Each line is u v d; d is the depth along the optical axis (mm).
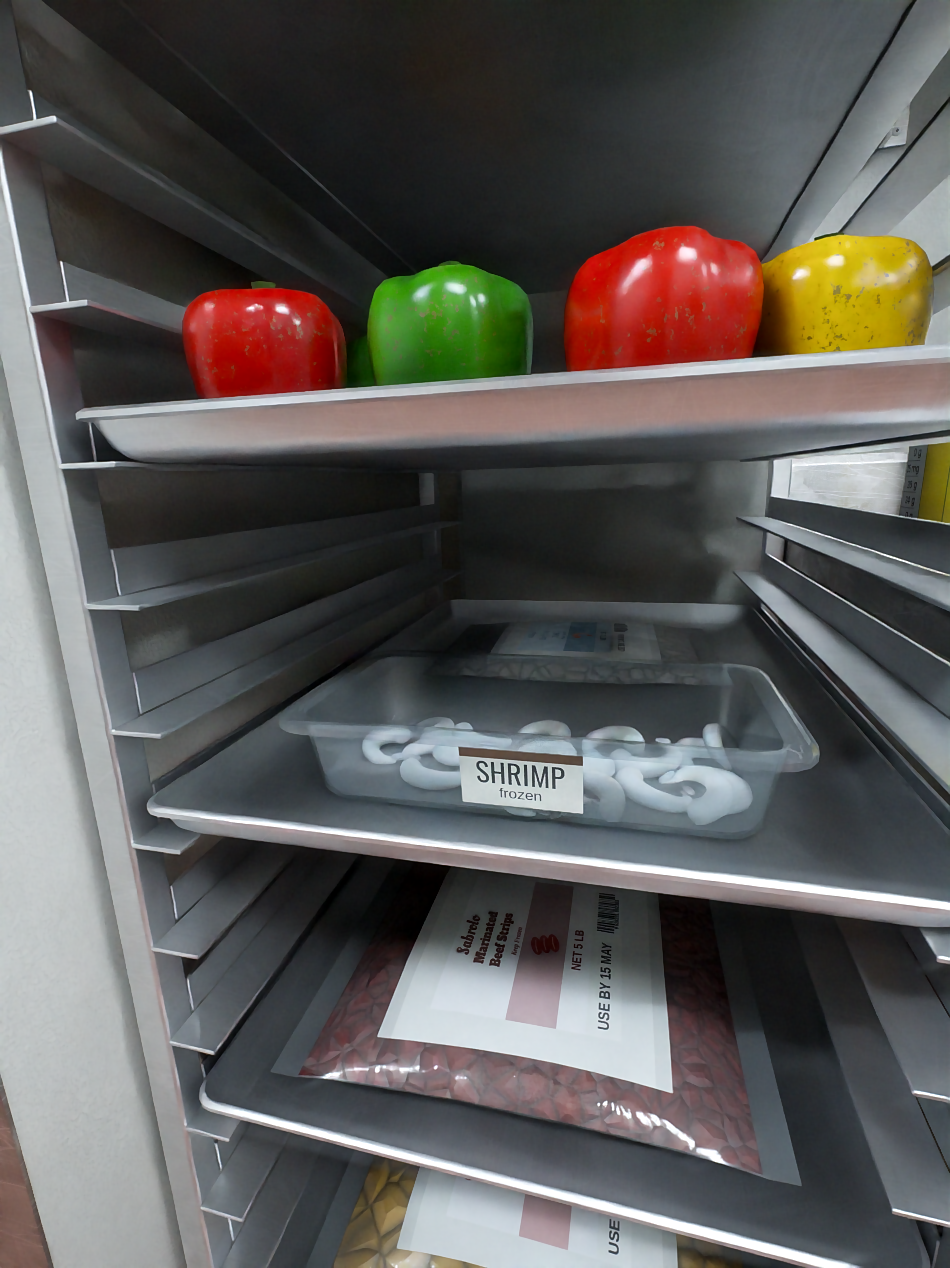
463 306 294
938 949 276
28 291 306
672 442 308
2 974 344
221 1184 467
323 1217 574
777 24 344
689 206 574
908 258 279
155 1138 462
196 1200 452
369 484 795
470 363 303
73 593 342
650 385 250
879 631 438
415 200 544
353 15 327
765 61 375
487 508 1004
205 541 437
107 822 379
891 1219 356
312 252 641
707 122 438
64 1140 386
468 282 294
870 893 274
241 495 538
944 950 276
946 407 233
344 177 499
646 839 364
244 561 481
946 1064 303
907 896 271
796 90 404
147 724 368
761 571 851
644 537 954
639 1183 390
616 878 312
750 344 285
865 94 406
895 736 322
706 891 302
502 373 318
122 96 404
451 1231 515
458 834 376
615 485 945
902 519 406
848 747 447
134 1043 439
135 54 347
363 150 460
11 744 345
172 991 418
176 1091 427
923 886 312
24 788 353
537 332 920
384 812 404
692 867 337
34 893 361
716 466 904
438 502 948
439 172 496
